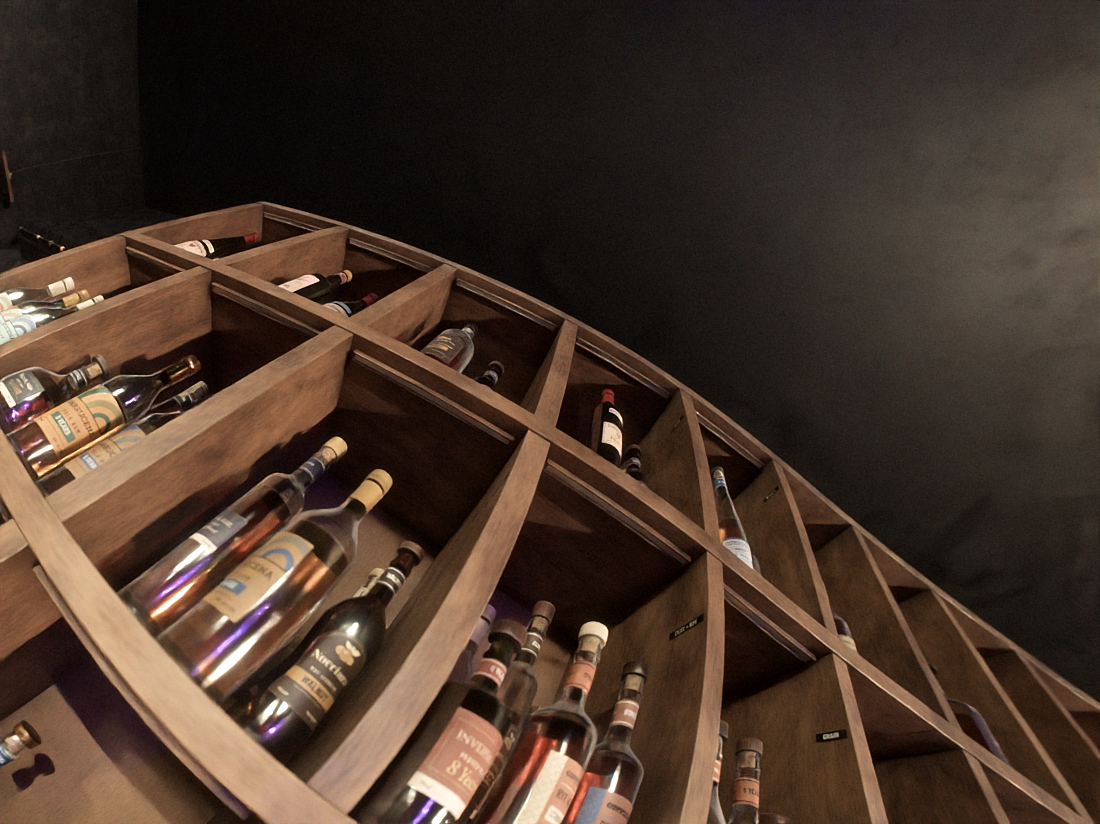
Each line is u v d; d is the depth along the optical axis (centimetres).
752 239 52.5
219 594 33.5
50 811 34.6
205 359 93.0
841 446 41.1
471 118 105.6
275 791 19.5
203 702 24.2
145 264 95.8
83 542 39.1
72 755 41.6
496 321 90.2
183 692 24.7
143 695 24.2
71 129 194.7
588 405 79.9
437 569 51.9
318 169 161.5
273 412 55.5
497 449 52.2
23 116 169.8
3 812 32.8
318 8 113.6
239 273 77.6
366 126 134.9
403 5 93.5
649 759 18.5
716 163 52.0
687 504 40.0
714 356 76.9
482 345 96.3
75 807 35.8
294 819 17.9
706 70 39.7
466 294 93.0
